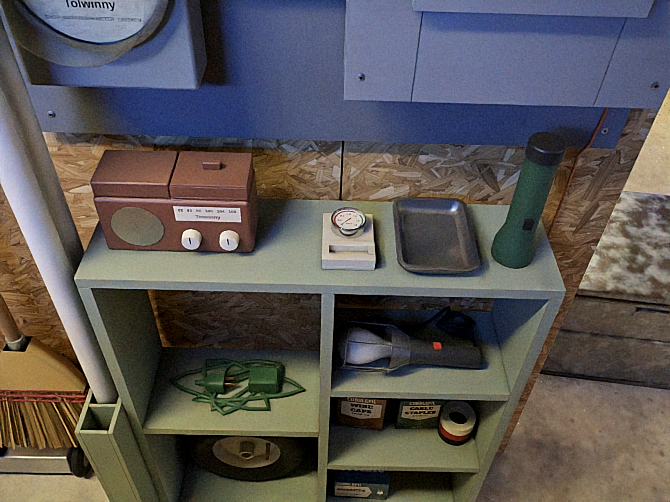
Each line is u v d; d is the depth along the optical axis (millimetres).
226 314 1152
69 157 905
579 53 666
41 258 784
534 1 611
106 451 1019
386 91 699
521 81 689
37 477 1439
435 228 894
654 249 1546
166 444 1248
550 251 872
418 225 898
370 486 1341
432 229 892
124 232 820
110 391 1009
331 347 908
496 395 994
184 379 1148
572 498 1441
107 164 795
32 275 1081
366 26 646
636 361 1607
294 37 754
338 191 945
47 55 698
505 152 893
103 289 869
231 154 819
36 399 1221
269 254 851
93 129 848
